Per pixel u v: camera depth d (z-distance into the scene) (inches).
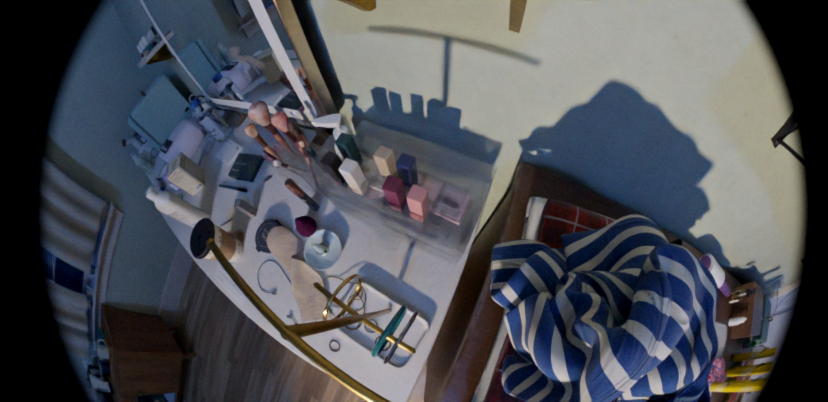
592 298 4.65
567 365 3.93
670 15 2.77
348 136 11.13
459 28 8.39
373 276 15.42
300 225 14.96
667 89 5.38
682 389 2.30
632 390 3.47
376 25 9.49
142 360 16.16
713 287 2.91
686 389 2.17
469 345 9.78
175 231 17.31
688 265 3.22
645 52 4.89
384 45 10.62
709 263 7.88
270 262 15.93
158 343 24.00
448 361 13.59
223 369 34.92
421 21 8.64
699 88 3.97
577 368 3.76
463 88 11.65
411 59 11.02
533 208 10.88
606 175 12.08
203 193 18.92
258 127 21.76
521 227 11.85
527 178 12.94
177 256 39.96
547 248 8.23
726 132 3.91
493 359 8.87
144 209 27.98
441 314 14.32
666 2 2.46
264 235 16.11
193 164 17.95
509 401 6.56
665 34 3.59
